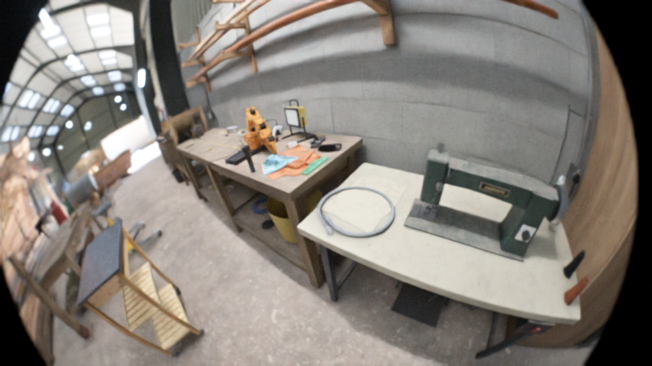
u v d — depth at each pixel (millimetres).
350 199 789
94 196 2263
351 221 677
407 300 883
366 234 598
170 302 972
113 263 470
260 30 868
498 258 384
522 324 205
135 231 1844
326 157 893
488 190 392
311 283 1226
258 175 845
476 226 514
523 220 321
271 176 811
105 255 507
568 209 325
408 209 679
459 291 359
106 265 453
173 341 700
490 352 394
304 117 1104
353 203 765
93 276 378
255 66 1277
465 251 456
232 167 983
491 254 407
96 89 9892
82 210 1232
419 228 581
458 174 449
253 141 1075
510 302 253
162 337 708
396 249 538
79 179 1906
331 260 846
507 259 364
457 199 663
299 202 811
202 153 1372
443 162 464
